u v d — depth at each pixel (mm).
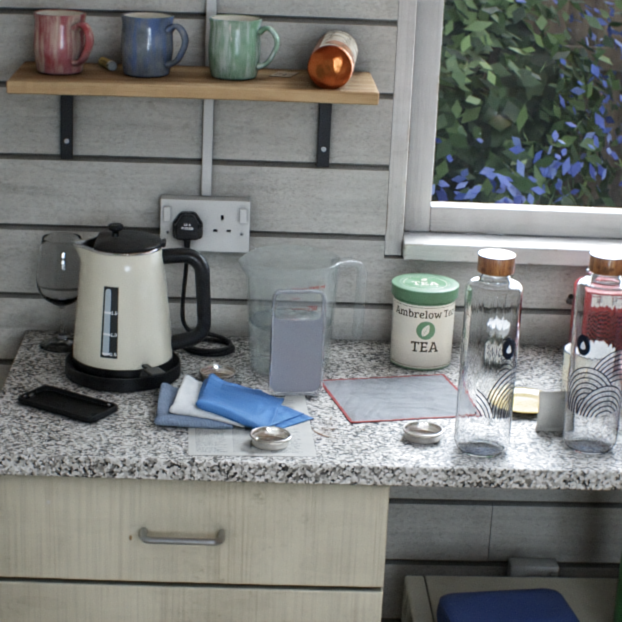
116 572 2255
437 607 2537
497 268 2161
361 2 2546
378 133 2613
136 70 2420
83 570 2252
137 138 2602
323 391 2469
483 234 2718
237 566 2258
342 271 2682
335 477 2199
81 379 2438
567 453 2268
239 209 2607
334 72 2380
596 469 2216
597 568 2869
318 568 2263
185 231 2591
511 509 2827
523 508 2827
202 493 2222
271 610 2281
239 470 2191
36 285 2672
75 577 2255
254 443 2242
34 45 2420
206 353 2598
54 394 2400
